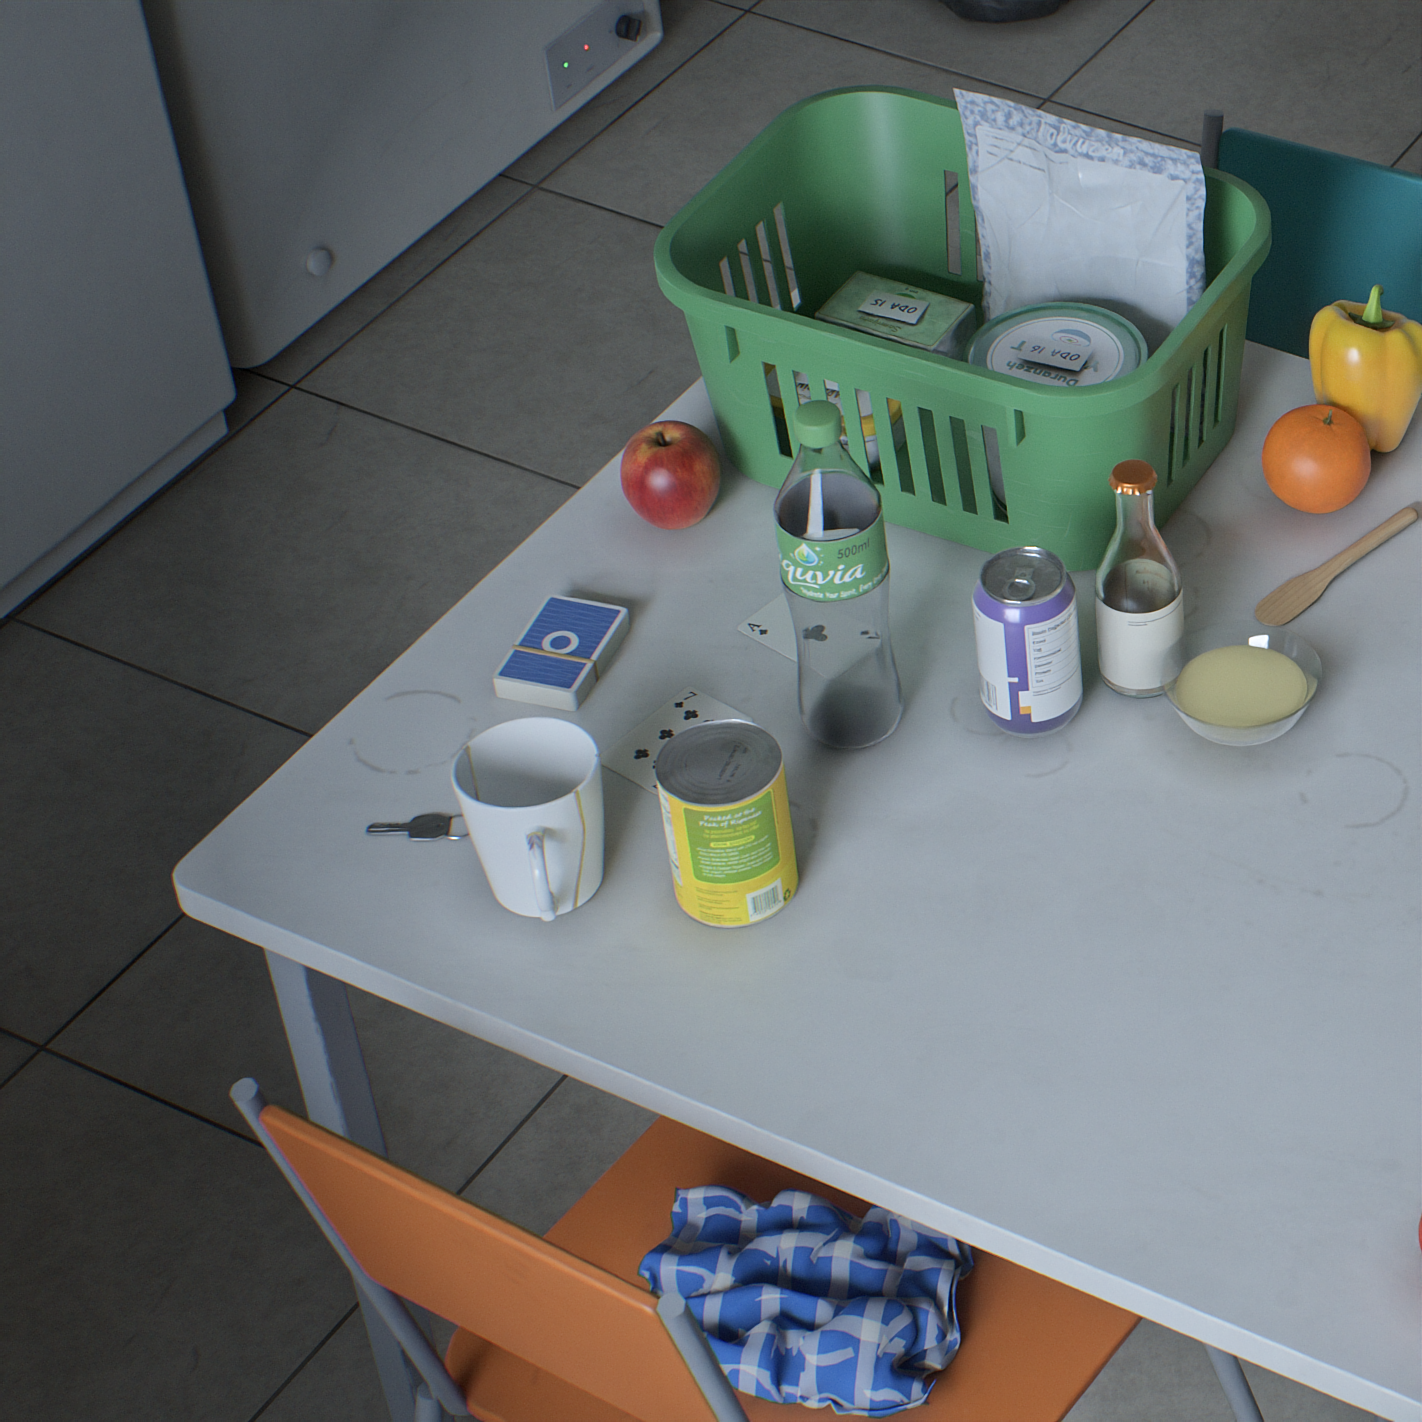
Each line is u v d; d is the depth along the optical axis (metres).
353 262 3.957
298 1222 3.066
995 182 2.577
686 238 2.541
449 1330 2.984
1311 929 2.274
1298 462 2.533
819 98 2.652
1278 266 2.851
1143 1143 2.143
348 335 3.986
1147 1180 2.122
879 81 4.372
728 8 4.490
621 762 2.378
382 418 3.878
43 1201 3.081
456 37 4.000
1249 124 4.311
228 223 3.760
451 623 2.480
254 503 3.771
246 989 3.264
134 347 3.593
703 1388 2.022
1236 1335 2.047
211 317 3.682
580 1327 2.062
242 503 3.771
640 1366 2.060
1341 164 2.794
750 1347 2.354
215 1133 3.138
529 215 4.158
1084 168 2.531
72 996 3.255
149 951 3.297
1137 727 2.410
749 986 2.233
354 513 3.760
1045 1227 2.095
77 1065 3.194
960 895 2.293
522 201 4.179
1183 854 2.322
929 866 2.312
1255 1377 2.957
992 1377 2.391
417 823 2.333
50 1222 3.064
